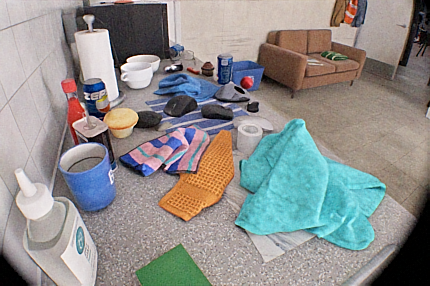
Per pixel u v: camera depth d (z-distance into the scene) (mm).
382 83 3451
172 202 380
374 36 3725
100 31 639
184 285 238
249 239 322
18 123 317
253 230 320
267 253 300
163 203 377
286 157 407
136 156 481
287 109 2596
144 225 342
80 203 347
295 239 317
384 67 3658
